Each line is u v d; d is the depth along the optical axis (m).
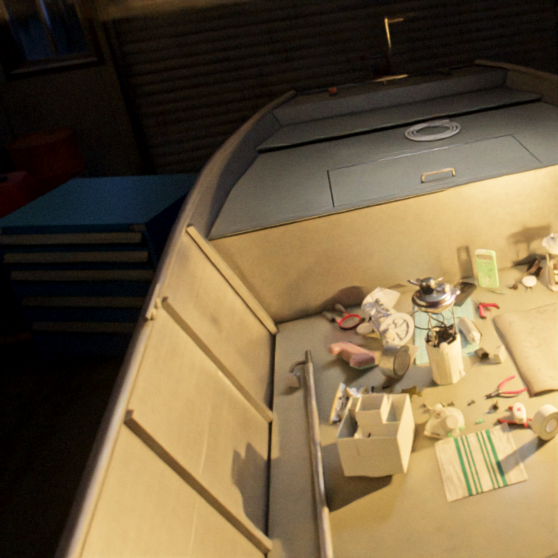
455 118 3.316
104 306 3.383
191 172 5.779
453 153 2.854
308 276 2.462
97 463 1.214
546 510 1.604
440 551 1.530
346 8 5.758
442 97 3.585
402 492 1.700
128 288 3.339
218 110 5.690
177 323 1.819
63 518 2.596
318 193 2.597
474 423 1.904
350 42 5.851
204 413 1.688
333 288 2.505
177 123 5.639
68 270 3.365
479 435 1.855
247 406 1.932
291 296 2.468
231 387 1.906
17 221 3.361
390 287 2.411
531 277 2.564
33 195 4.440
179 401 1.613
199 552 1.353
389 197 2.488
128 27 5.329
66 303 3.426
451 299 1.977
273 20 5.626
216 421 1.720
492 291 2.542
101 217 3.293
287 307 2.477
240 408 1.884
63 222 3.284
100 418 3.142
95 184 3.763
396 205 2.473
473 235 2.600
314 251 2.439
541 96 3.426
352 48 5.860
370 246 2.494
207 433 1.646
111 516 1.185
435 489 1.699
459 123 3.234
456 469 1.750
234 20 5.537
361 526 1.615
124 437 1.345
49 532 2.537
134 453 1.346
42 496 2.713
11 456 2.951
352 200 2.498
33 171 5.007
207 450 1.604
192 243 2.218
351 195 2.543
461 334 2.301
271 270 2.416
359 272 2.514
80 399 3.290
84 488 1.157
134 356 1.521
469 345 2.239
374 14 5.823
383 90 3.491
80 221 3.273
